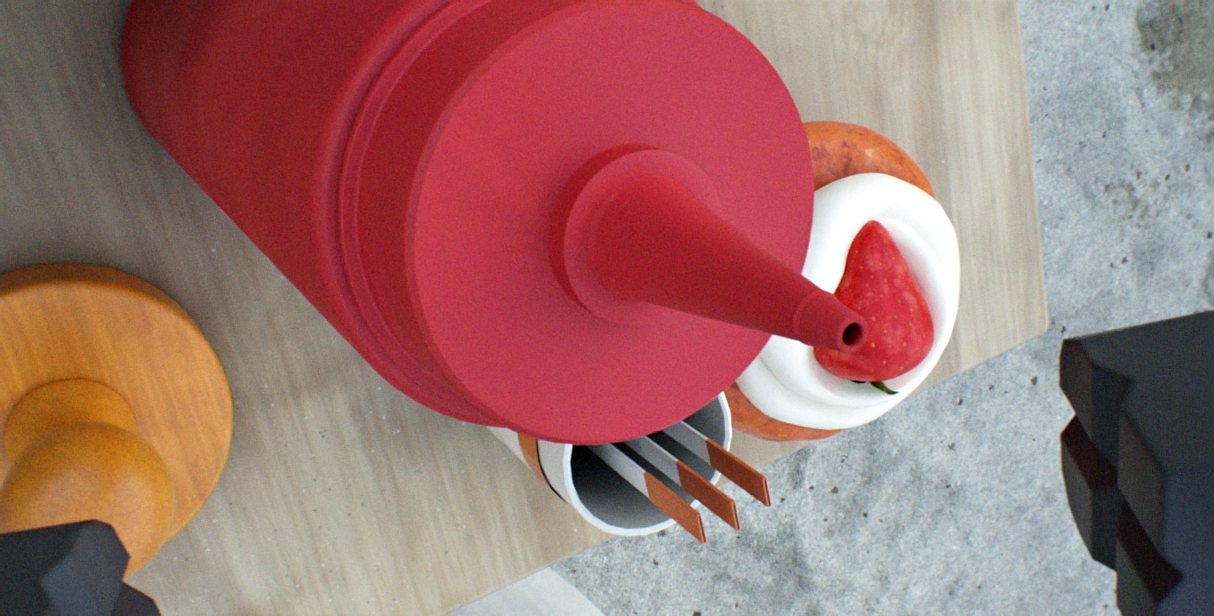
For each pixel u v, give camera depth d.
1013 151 0.374
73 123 0.260
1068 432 0.094
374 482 0.310
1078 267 1.481
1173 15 1.448
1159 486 0.075
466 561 0.327
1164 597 0.079
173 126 0.206
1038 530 1.564
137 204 0.270
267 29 0.159
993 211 0.376
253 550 0.300
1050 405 1.518
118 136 0.265
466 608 0.569
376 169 0.122
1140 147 1.477
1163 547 0.077
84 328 0.255
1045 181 1.424
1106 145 1.452
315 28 0.142
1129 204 1.492
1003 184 0.375
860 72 0.343
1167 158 1.501
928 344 0.274
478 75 0.114
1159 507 0.076
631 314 0.123
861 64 0.342
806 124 0.288
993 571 1.546
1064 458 0.095
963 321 0.382
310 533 0.306
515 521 0.330
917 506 1.462
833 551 1.422
